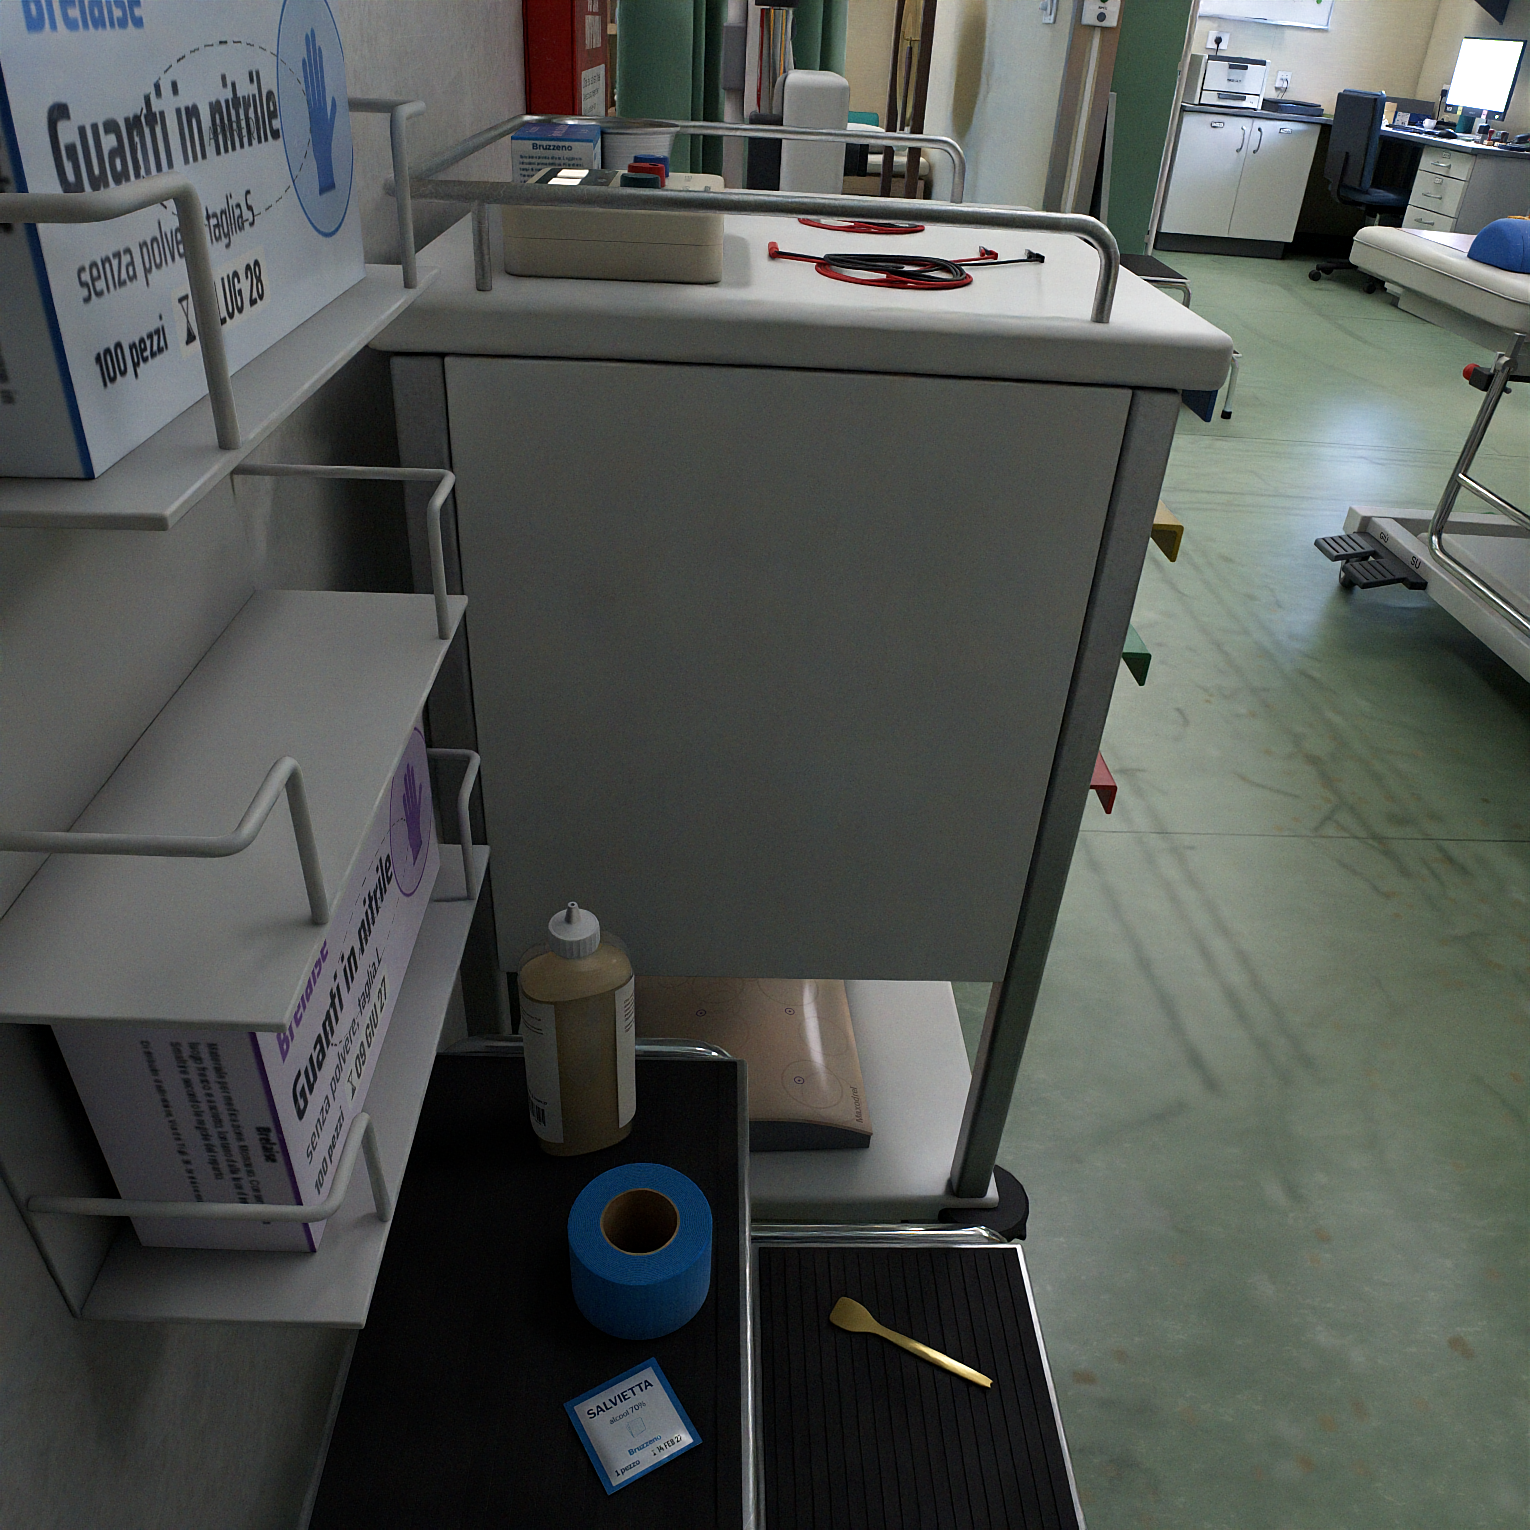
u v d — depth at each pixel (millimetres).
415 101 404
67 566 361
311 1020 391
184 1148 369
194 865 355
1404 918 1553
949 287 636
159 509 229
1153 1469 931
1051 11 3106
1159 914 1536
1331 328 4900
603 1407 559
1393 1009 1403
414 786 526
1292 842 1689
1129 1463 935
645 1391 567
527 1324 596
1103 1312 1050
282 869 356
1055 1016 1368
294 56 340
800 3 1805
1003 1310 832
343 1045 428
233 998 310
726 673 678
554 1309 604
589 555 636
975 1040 1329
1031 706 696
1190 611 2348
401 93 725
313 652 472
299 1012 379
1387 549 2296
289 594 515
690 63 1741
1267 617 2346
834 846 749
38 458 238
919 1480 728
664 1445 545
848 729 701
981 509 627
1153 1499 911
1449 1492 919
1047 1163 1189
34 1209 344
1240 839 1689
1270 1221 1140
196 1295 383
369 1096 460
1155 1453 942
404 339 570
